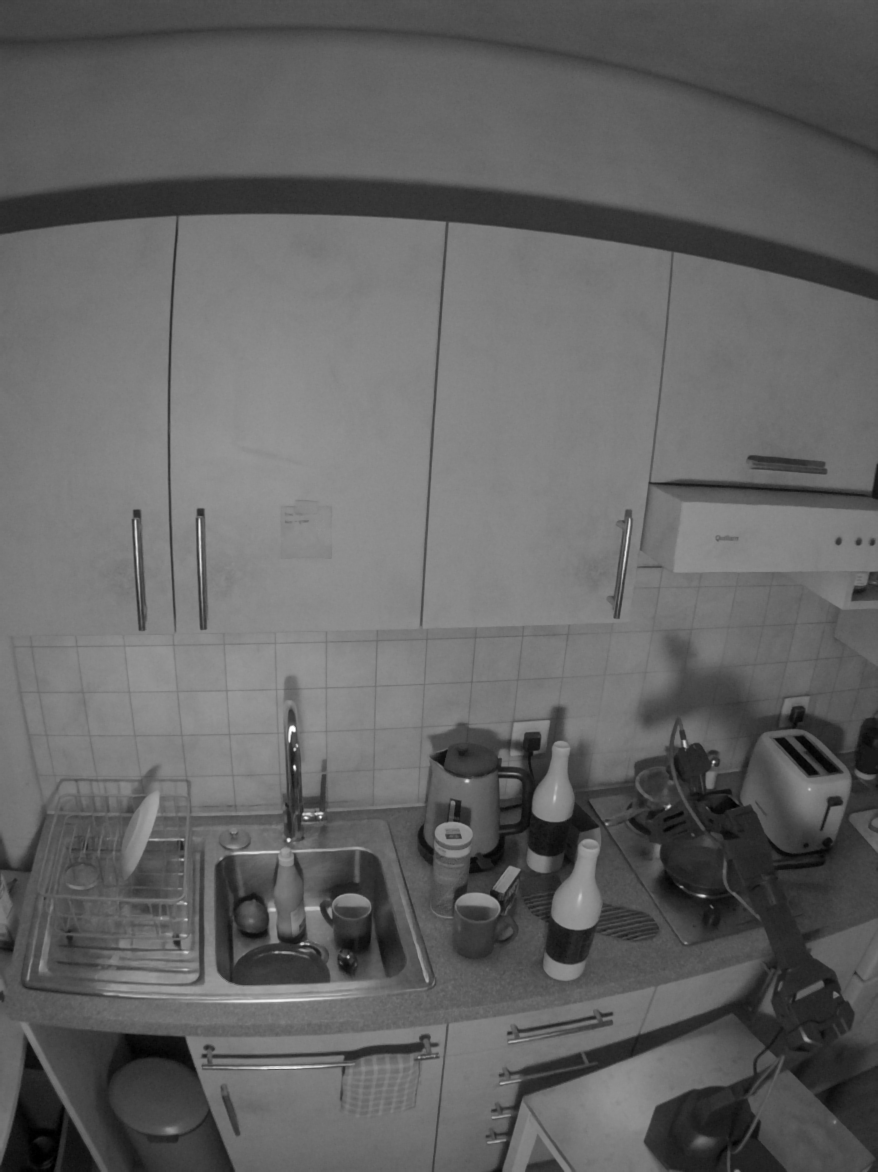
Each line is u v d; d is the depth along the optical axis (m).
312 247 1.025
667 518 1.221
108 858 1.439
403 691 1.636
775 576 1.767
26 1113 1.431
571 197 1.376
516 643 1.661
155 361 1.026
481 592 1.267
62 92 1.064
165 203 1.209
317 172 1.257
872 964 1.518
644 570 1.675
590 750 1.804
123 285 0.976
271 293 1.035
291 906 1.443
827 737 2.000
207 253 0.992
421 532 1.209
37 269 0.930
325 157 1.250
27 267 0.924
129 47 1.066
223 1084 1.186
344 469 1.148
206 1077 1.174
